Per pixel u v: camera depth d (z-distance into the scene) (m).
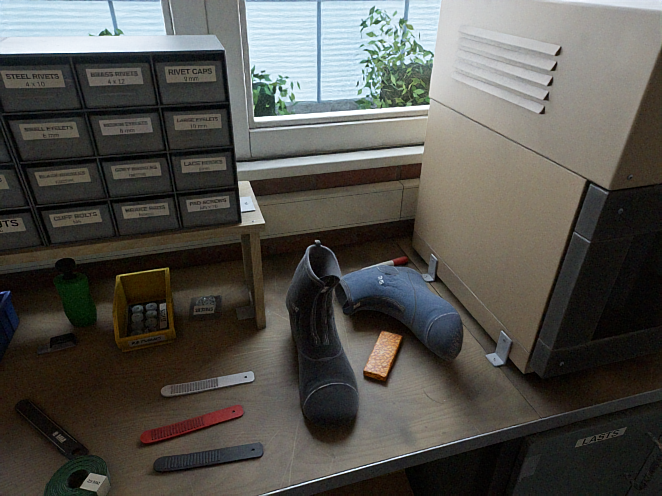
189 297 1.049
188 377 0.850
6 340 0.909
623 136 0.578
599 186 0.631
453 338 0.818
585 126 0.630
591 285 0.702
